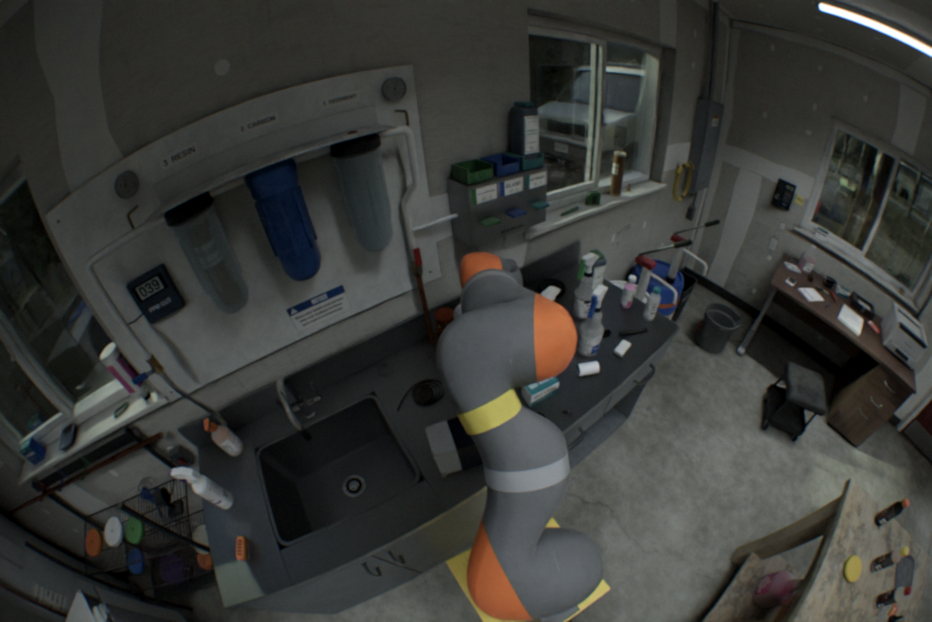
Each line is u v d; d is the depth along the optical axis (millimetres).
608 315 1365
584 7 898
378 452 1194
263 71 547
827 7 466
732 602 752
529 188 1077
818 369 1868
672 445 1694
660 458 1643
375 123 778
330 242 889
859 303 1347
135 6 227
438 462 798
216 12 383
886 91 656
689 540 1216
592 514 1450
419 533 811
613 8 958
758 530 1121
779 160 1738
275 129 635
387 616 1059
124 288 535
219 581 522
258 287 812
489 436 434
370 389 1132
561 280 1583
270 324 889
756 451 1514
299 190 682
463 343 456
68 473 439
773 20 1062
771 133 1693
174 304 642
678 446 1680
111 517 591
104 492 615
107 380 1566
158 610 519
